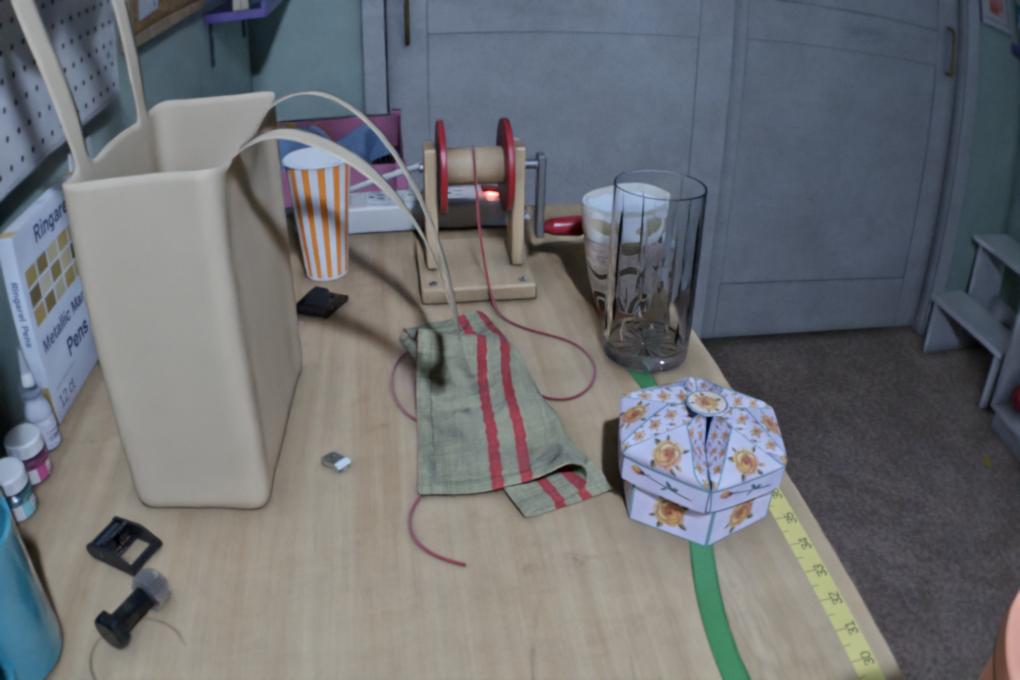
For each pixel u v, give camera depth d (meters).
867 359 2.425
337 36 1.867
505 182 0.756
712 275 2.396
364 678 0.406
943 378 2.323
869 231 2.391
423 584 0.467
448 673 0.411
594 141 2.104
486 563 0.483
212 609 0.443
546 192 2.161
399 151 1.808
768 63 2.080
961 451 1.994
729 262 2.385
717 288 2.421
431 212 0.766
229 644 0.421
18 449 0.509
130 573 0.460
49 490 0.525
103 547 0.466
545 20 1.920
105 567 0.465
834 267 2.442
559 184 2.154
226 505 0.516
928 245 2.442
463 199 0.924
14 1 0.363
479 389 0.638
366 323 0.739
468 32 1.914
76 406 0.618
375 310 0.760
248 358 0.481
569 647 0.426
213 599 0.450
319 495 0.535
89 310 0.438
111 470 0.549
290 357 0.625
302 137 0.431
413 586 0.466
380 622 0.441
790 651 0.414
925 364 2.398
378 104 1.956
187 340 0.453
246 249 0.493
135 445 0.486
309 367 0.674
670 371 0.669
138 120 0.517
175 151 0.578
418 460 0.567
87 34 0.720
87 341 0.659
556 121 2.064
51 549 0.474
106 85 0.795
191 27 1.243
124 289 0.433
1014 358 1.946
